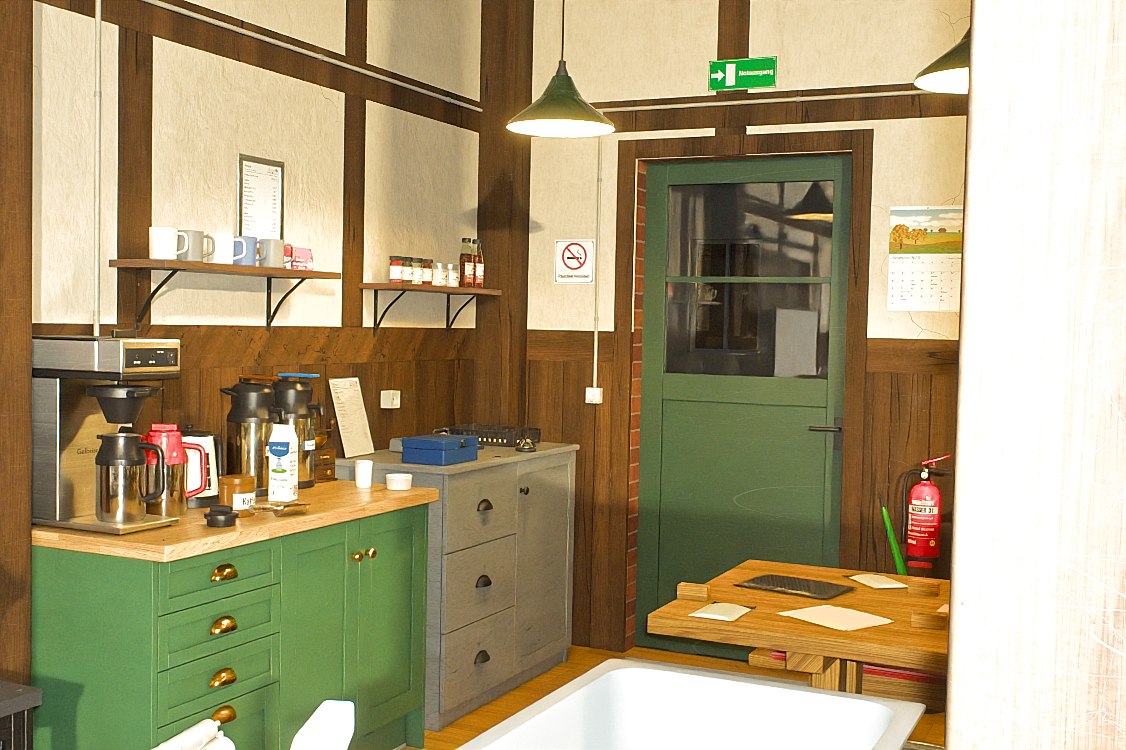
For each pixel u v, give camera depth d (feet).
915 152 16.431
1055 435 2.001
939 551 16.179
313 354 15.144
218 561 10.949
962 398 2.068
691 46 17.707
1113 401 1.963
